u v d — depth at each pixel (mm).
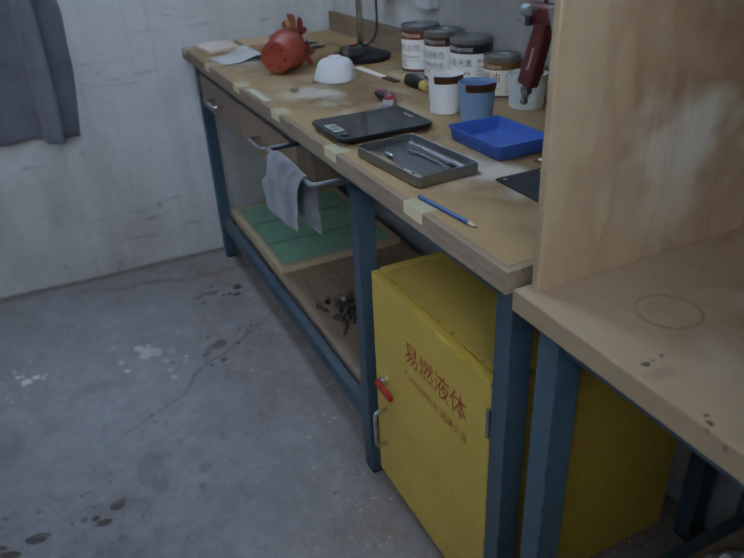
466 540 1307
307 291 2152
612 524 1416
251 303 2490
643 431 1315
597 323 750
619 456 1315
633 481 1379
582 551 1408
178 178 2699
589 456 1268
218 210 2754
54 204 2532
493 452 1085
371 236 1405
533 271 810
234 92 1910
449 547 1397
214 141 2599
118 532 1587
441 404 1255
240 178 2815
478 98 1405
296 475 1721
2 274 2555
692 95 789
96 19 2339
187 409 1971
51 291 2641
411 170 1201
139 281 2681
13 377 2150
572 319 759
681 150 821
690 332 726
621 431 1280
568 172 754
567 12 664
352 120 1447
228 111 2163
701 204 882
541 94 1508
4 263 2542
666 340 716
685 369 671
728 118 835
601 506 1365
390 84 1800
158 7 2408
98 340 2317
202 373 2123
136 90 2492
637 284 821
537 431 910
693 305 774
